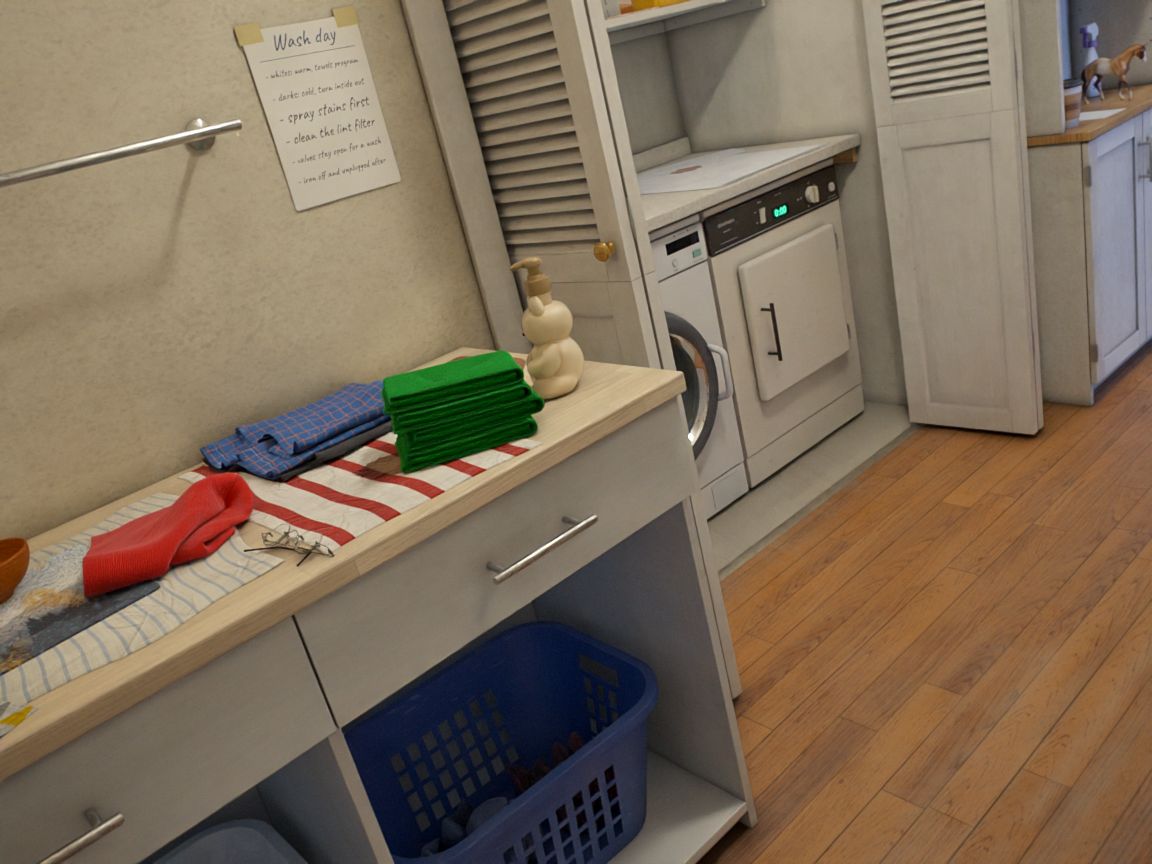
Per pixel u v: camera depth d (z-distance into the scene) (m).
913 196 2.669
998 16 2.325
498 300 1.780
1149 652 1.822
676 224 2.449
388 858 1.160
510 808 1.363
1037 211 2.704
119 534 1.218
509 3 1.548
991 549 2.260
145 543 1.099
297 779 1.303
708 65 3.160
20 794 0.863
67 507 1.361
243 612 0.967
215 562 1.096
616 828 1.638
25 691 0.915
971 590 2.131
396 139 1.623
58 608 1.075
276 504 1.226
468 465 1.195
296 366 1.558
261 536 1.141
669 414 1.355
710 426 2.567
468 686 1.744
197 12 1.390
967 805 1.591
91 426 1.368
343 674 1.065
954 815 1.578
